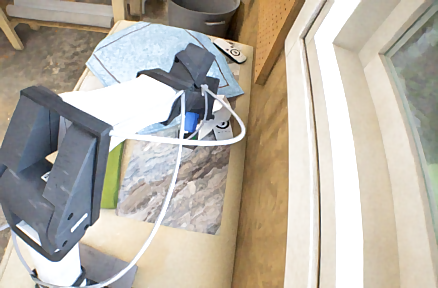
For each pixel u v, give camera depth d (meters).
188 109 0.410
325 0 0.326
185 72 0.406
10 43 1.719
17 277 0.412
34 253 0.213
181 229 0.550
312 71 0.347
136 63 0.733
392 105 0.276
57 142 0.204
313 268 0.227
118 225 0.521
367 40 0.343
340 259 0.206
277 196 0.389
